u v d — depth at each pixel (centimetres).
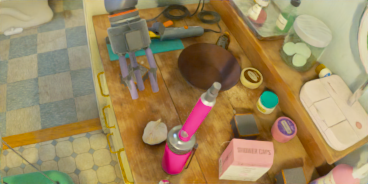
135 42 50.2
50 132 146.7
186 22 91.8
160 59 79.3
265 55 57.8
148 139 59.4
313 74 56.3
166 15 92.1
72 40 194.6
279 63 56.6
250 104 73.9
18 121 147.3
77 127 151.9
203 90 68.3
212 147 64.1
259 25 63.3
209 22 92.2
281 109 73.9
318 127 46.9
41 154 137.9
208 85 75.6
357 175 41.0
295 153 66.0
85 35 199.7
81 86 170.5
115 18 51.5
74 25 205.0
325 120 45.1
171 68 77.7
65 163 137.6
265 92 72.1
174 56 80.9
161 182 54.3
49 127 149.0
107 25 85.2
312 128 47.7
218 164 61.5
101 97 125.2
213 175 59.6
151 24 88.5
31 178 112.2
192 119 41.6
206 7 99.2
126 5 50.6
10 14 176.6
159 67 77.3
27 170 130.6
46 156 137.8
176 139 47.7
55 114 154.9
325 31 51.2
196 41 86.6
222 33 91.0
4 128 142.7
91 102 164.4
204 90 68.1
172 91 72.7
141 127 64.7
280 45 60.5
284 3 66.4
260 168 53.4
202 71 78.5
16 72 168.8
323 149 45.6
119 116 65.6
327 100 48.3
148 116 66.9
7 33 187.6
